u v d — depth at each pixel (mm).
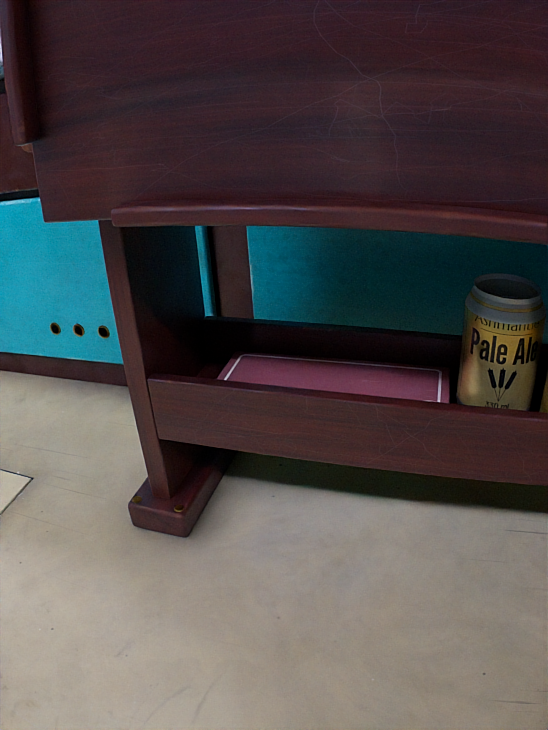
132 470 623
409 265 569
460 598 433
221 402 453
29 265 714
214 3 268
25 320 763
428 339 494
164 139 319
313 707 361
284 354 541
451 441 405
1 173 653
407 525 517
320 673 387
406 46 251
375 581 463
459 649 389
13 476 620
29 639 421
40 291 729
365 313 611
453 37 241
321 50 266
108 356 744
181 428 480
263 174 312
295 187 310
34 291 732
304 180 307
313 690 374
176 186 332
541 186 264
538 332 397
